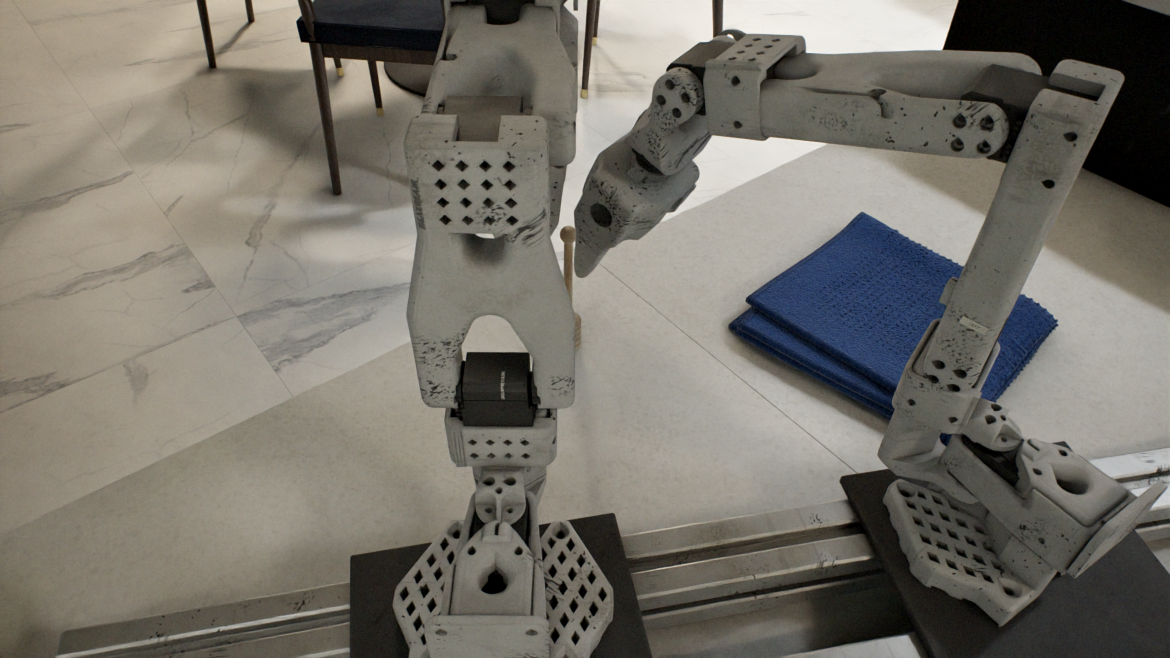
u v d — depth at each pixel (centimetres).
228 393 180.6
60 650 42.3
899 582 44.9
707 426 58.5
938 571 43.7
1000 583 43.3
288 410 59.1
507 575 37.3
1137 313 67.5
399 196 234.1
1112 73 33.3
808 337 61.9
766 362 63.0
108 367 185.7
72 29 306.0
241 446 56.7
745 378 61.8
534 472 44.3
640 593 44.8
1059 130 31.3
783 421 58.9
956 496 46.4
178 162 244.8
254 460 55.9
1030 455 41.8
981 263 35.7
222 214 226.9
